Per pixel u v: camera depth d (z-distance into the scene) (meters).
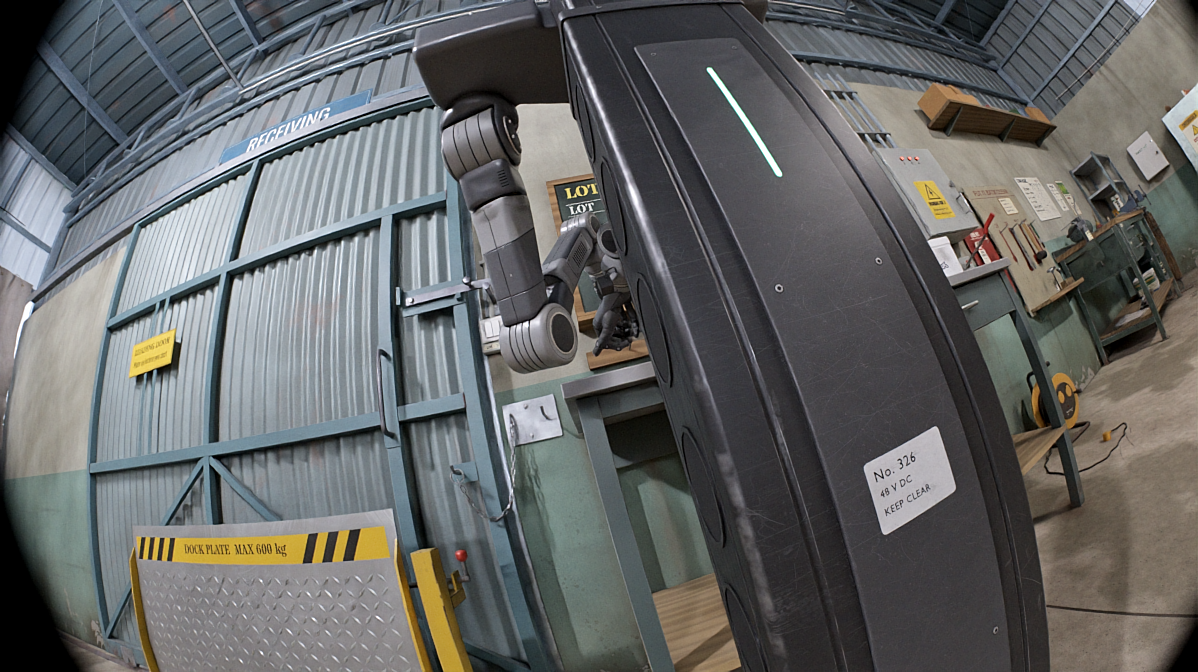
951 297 0.164
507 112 0.520
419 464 1.113
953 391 0.146
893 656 0.103
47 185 1.131
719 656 0.563
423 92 1.701
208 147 1.866
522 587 0.970
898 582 0.116
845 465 0.135
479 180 0.506
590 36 0.240
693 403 0.161
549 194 1.573
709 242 0.174
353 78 2.128
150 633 0.425
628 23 0.248
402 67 2.172
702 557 1.117
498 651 0.921
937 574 0.115
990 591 0.108
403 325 1.285
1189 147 1.107
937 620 0.107
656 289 0.179
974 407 0.144
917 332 0.155
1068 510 0.677
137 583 0.477
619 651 0.979
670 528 1.150
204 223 1.401
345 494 1.042
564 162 1.687
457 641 0.629
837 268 0.167
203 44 1.849
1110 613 0.269
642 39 0.238
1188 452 0.370
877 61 2.762
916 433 0.138
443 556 1.018
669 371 0.193
